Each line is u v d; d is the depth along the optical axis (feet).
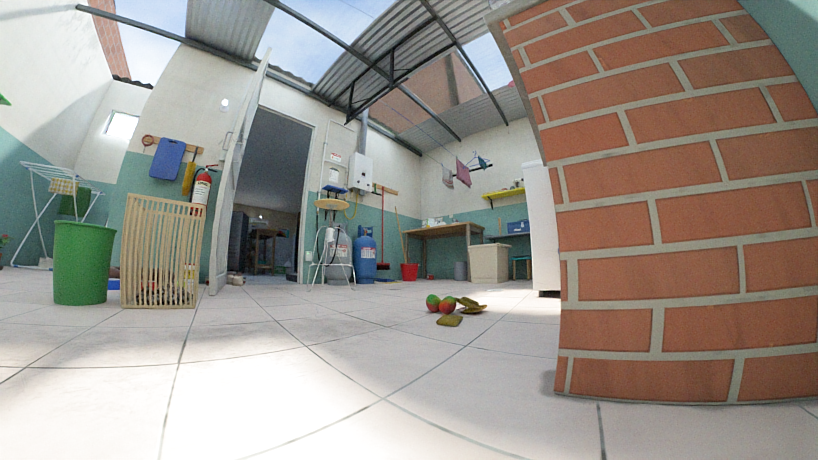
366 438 0.626
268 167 14.209
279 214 26.762
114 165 4.311
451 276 11.247
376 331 2.124
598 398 0.635
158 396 0.518
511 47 1.085
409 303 3.884
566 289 0.847
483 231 10.276
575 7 0.745
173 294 2.017
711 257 0.397
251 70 5.727
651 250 0.593
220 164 5.198
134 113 4.682
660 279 0.553
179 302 2.065
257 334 1.671
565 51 0.842
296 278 7.645
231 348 1.260
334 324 2.315
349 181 8.956
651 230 0.598
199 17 3.189
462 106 8.865
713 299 0.371
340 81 7.260
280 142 11.195
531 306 2.977
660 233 0.568
